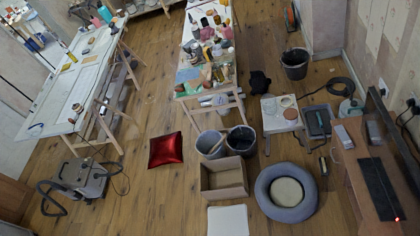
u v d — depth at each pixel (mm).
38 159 3547
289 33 3337
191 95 2176
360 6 2071
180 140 2806
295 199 2029
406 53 1518
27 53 3897
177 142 2768
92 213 2682
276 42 3318
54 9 4570
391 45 1682
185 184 2510
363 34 2123
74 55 3338
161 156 2696
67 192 2437
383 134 1296
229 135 2427
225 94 2823
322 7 2430
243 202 2207
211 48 2483
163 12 4992
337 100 2495
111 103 3311
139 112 3412
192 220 2266
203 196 2179
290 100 2071
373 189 1501
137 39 4685
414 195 1085
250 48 3424
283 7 3730
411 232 1186
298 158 2276
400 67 1620
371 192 1495
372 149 1505
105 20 3511
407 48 1496
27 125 2667
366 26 2028
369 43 2033
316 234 1880
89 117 3301
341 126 1795
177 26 4466
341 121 1839
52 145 3630
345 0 2366
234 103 2269
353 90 2480
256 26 3676
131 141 3132
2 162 3284
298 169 2059
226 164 2350
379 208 1434
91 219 2641
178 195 2463
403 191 1188
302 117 2469
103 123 2812
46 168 3373
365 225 1489
